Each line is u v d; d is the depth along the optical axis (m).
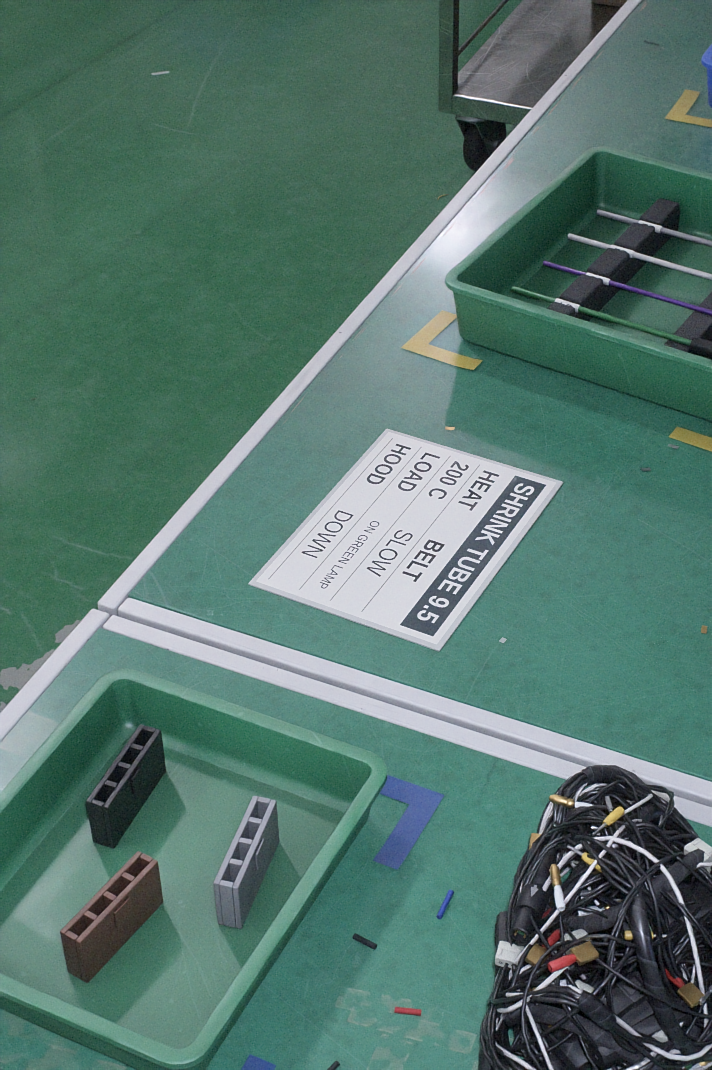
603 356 1.051
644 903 0.670
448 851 0.795
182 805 0.814
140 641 0.905
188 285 2.694
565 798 0.735
